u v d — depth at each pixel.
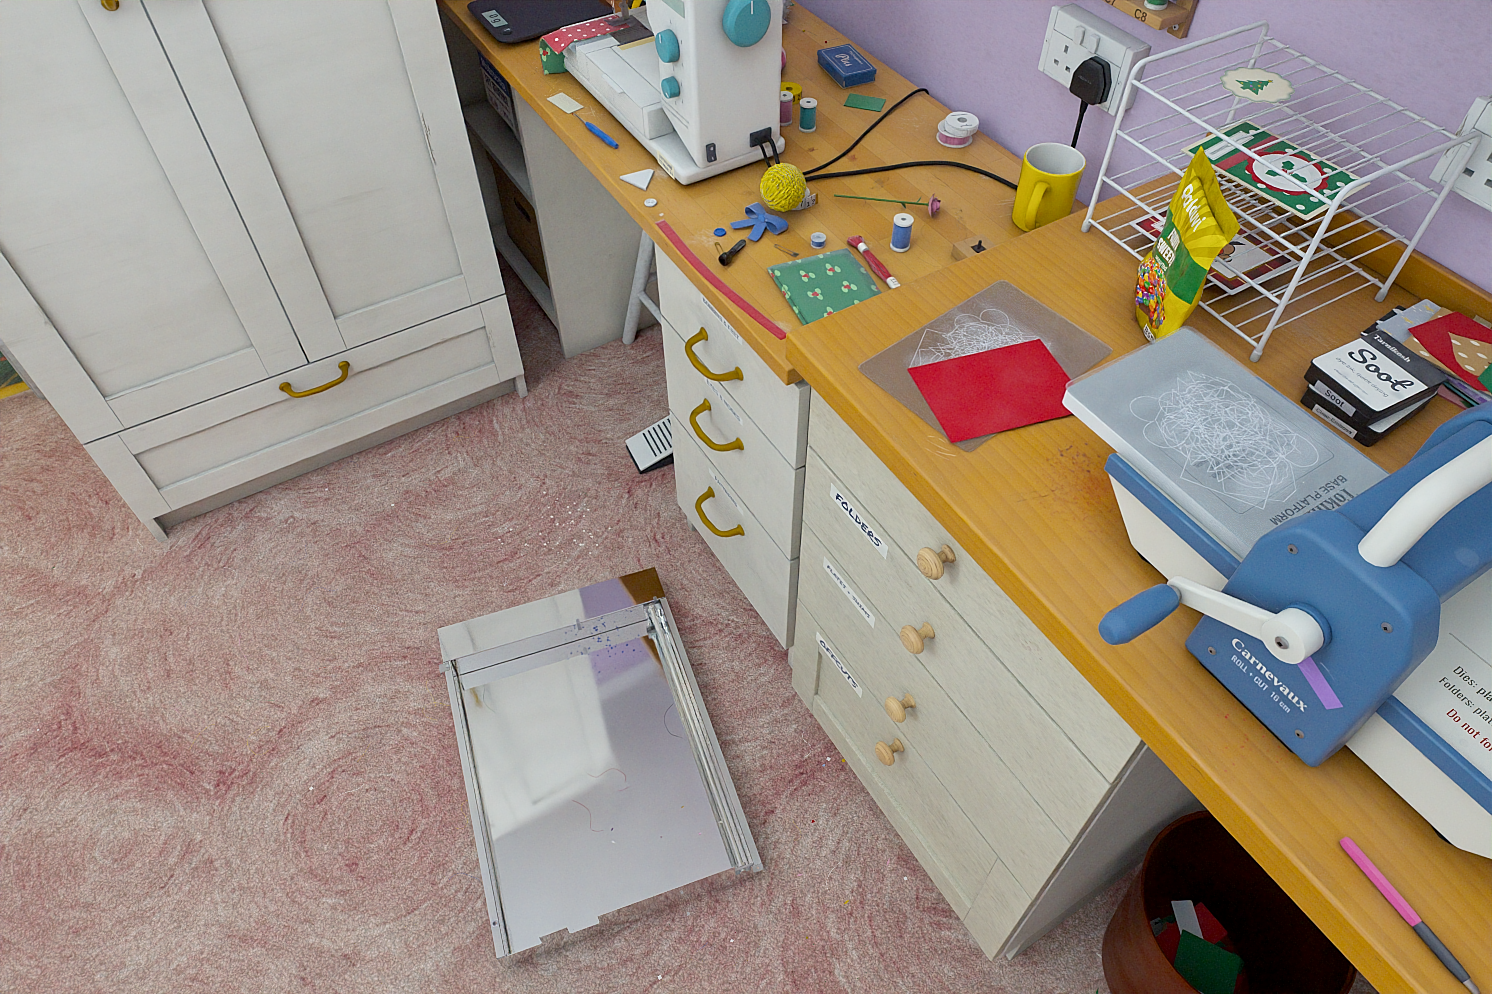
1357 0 1.008
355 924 1.486
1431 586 0.603
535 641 1.760
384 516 1.985
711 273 1.292
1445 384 0.968
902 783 1.384
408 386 1.997
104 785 1.623
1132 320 1.039
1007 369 0.985
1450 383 0.965
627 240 2.149
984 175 1.441
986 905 1.279
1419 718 0.654
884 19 1.654
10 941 1.468
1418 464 0.674
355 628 1.817
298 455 1.955
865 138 1.503
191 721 1.697
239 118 1.488
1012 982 1.440
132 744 1.669
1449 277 1.027
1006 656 0.969
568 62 1.595
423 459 2.083
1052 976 1.445
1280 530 0.651
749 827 1.584
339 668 1.764
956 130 1.467
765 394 1.315
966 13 1.486
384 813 1.595
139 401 1.702
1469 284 1.017
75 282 1.525
